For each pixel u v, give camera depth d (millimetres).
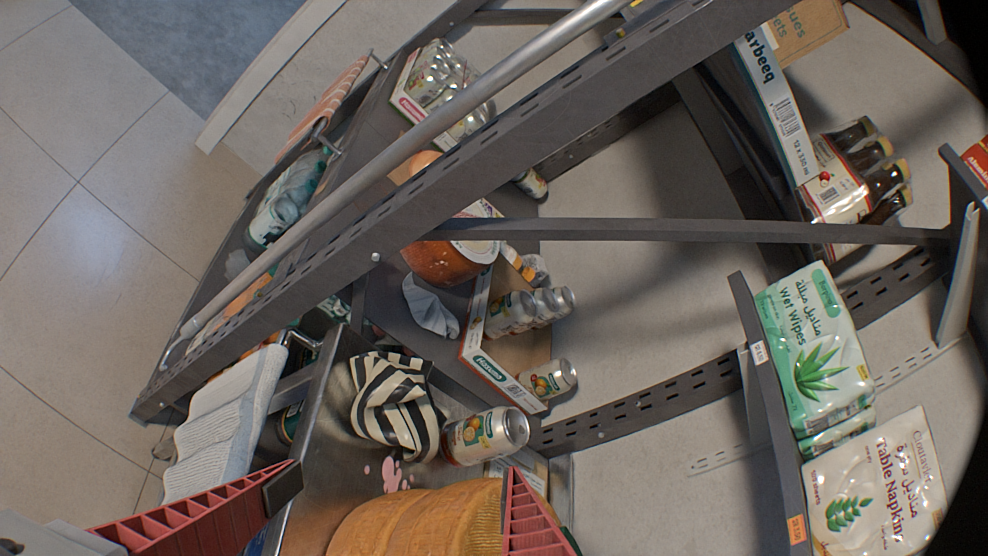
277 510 164
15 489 752
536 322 994
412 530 418
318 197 878
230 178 1722
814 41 574
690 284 942
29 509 756
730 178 944
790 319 465
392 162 531
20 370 897
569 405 987
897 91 713
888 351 534
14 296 954
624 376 932
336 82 1240
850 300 592
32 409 884
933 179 572
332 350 625
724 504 621
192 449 649
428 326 852
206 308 757
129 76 1518
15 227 1015
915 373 474
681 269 983
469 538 396
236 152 1673
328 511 504
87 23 1423
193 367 858
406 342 809
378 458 594
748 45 418
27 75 1162
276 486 167
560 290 1060
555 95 450
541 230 568
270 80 1463
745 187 898
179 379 902
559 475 821
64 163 1208
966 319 398
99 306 1155
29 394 893
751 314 488
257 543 883
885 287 547
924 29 633
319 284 653
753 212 849
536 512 137
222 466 518
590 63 440
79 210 1205
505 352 1006
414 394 552
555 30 415
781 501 550
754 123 547
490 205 1258
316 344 684
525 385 933
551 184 1550
